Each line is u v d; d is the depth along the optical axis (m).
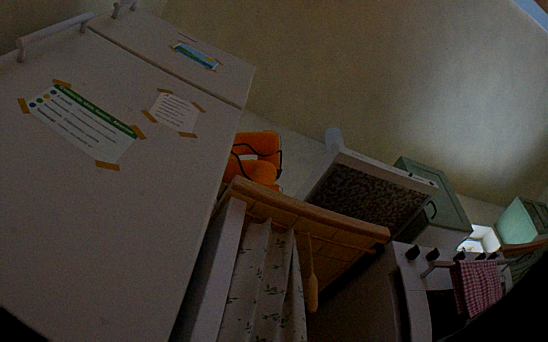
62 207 0.434
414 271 0.615
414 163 2.007
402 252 0.698
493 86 2.348
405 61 2.398
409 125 2.476
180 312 0.497
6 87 0.604
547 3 2.167
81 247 0.382
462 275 0.517
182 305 0.522
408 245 0.733
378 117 2.490
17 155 0.471
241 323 0.408
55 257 0.335
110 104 0.762
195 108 0.927
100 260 0.377
